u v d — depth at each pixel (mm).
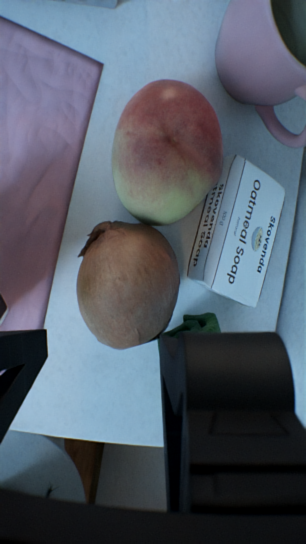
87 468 1038
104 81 245
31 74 228
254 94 239
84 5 235
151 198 201
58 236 244
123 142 197
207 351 54
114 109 249
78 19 235
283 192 263
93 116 245
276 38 189
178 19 258
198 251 262
